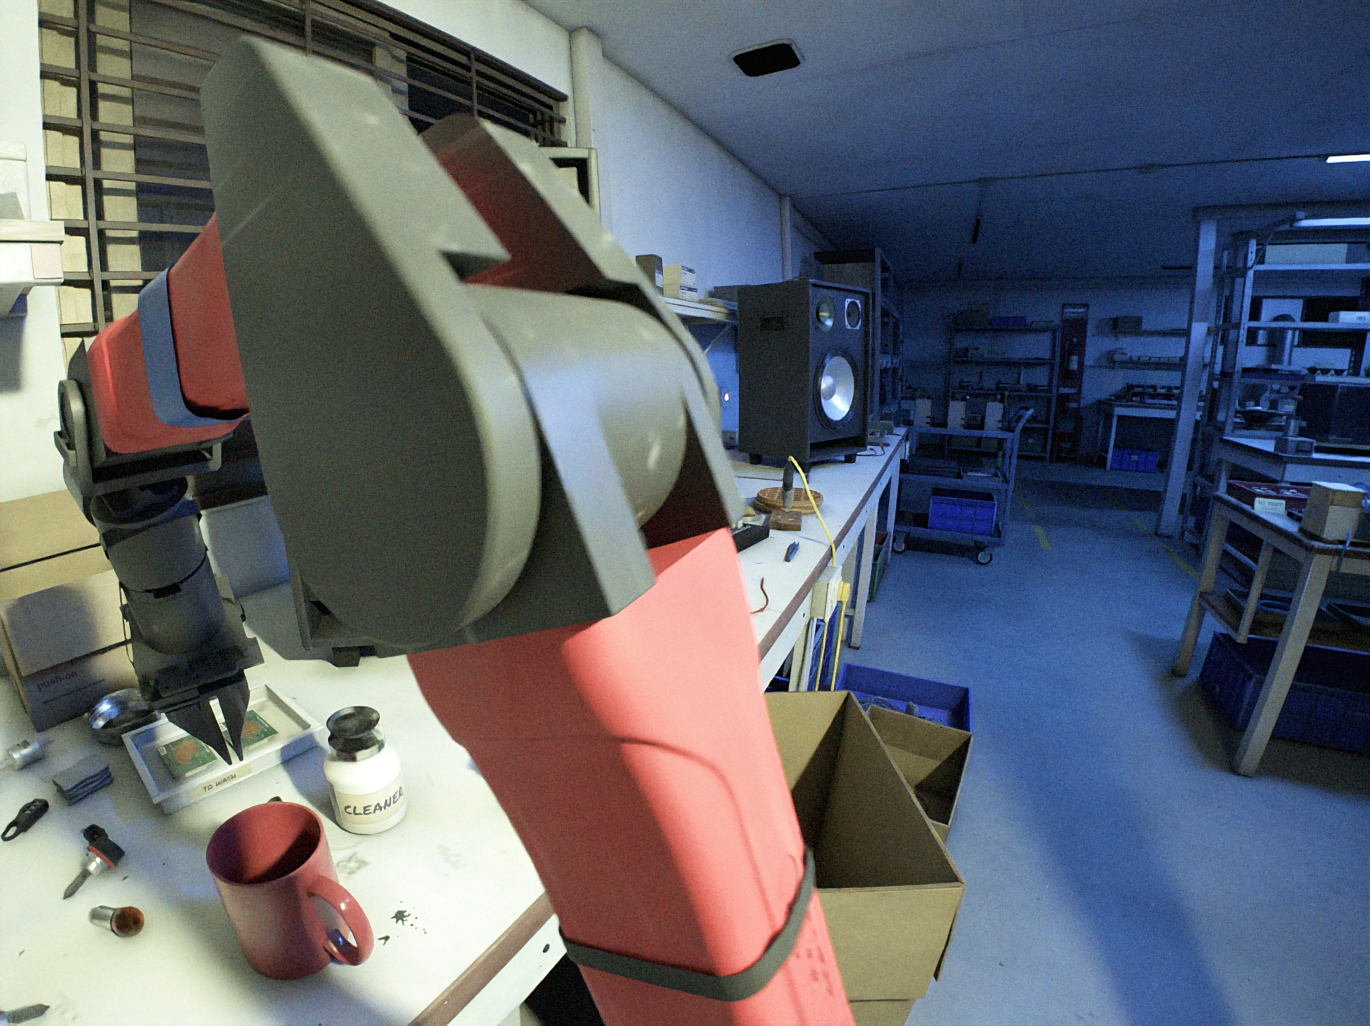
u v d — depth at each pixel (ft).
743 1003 0.315
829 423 6.157
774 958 0.322
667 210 7.186
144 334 0.643
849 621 7.722
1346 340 12.945
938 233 13.557
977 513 10.046
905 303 22.897
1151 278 16.594
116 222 2.618
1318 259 7.019
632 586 0.293
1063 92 5.467
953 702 5.769
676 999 0.346
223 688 1.113
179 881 1.335
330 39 3.488
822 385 6.216
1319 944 2.392
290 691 2.349
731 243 9.075
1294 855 3.038
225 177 0.338
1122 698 5.439
